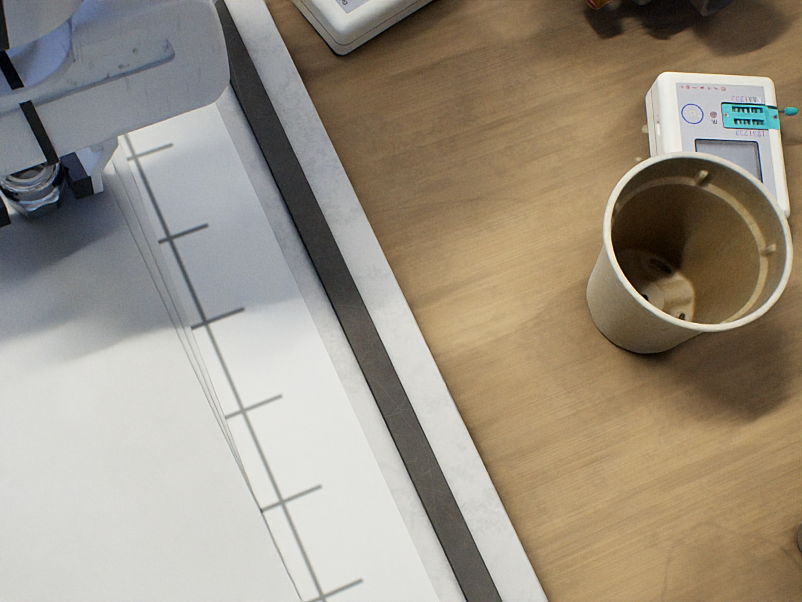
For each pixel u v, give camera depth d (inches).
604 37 26.91
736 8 27.55
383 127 25.59
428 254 24.81
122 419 22.09
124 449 21.92
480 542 22.33
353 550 22.01
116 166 23.74
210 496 21.84
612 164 25.94
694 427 24.31
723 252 23.80
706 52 27.09
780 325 25.22
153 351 22.55
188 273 23.28
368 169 25.25
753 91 25.61
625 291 21.79
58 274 22.80
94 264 22.94
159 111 21.37
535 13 26.89
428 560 22.12
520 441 23.80
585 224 25.43
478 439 23.72
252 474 22.23
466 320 24.46
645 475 23.88
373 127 25.56
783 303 25.39
